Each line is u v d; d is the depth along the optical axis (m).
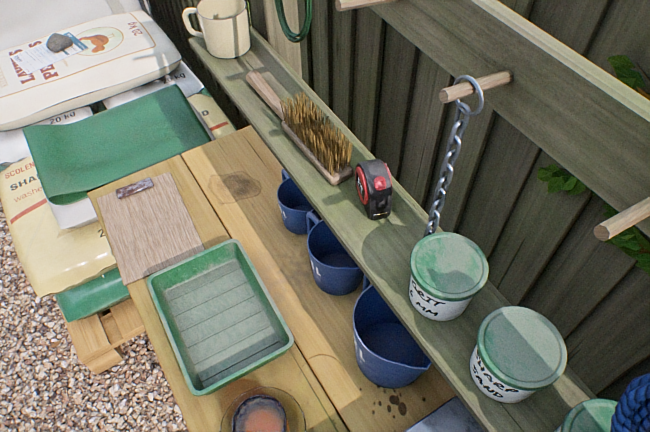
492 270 0.993
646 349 0.716
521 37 0.422
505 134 0.793
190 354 0.903
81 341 1.597
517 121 0.469
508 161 0.810
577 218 0.743
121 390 1.649
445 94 0.418
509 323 0.529
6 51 1.683
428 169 1.017
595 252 0.732
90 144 1.400
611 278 0.721
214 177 1.157
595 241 0.725
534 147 0.740
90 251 1.345
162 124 1.441
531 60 0.424
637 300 0.700
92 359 1.603
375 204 0.675
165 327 0.884
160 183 1.143
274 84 0.880
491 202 0.898
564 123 0.423
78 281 1.347
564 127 0.424
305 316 0.947
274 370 0.886
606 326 0.777
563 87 0.407
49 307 1.833
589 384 0.867
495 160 0.842
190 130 1.422
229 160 1.188
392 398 0.854
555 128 0.433
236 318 0.943
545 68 0.415
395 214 0.708
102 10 1.957
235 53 0.917
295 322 0.940
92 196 1.129
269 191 1.130
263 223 1.077
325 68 1.228
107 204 1.109
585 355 0.850
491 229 0.930
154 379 1.669
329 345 0.912
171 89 1.500
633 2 0.530
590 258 0.747
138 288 0.988
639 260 0.630
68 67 1.605
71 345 1.748
